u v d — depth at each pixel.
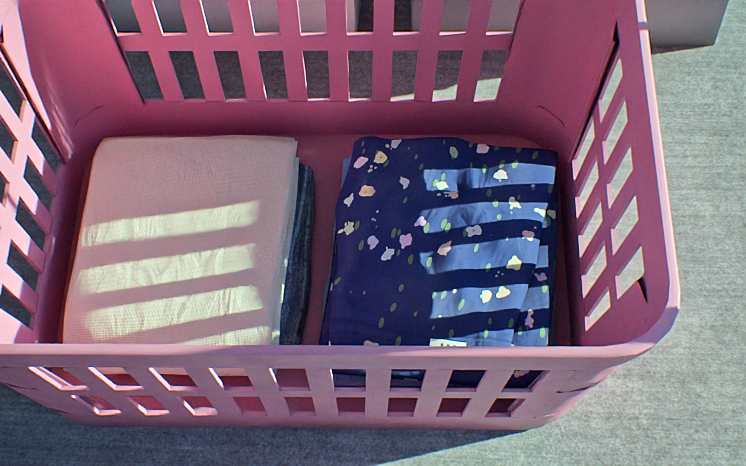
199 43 1.096
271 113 1.163
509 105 1.147
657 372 1.054
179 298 1.039
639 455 1.016
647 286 0.874
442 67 1.229
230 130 1.182
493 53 1.237
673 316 0.816
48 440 1.037
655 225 0.867
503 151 1.108
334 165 1.165
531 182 1.091
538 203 1.085
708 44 1.232
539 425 1.018
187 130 1.183
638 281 0.889
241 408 1.041
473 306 1.018
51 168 1.098
